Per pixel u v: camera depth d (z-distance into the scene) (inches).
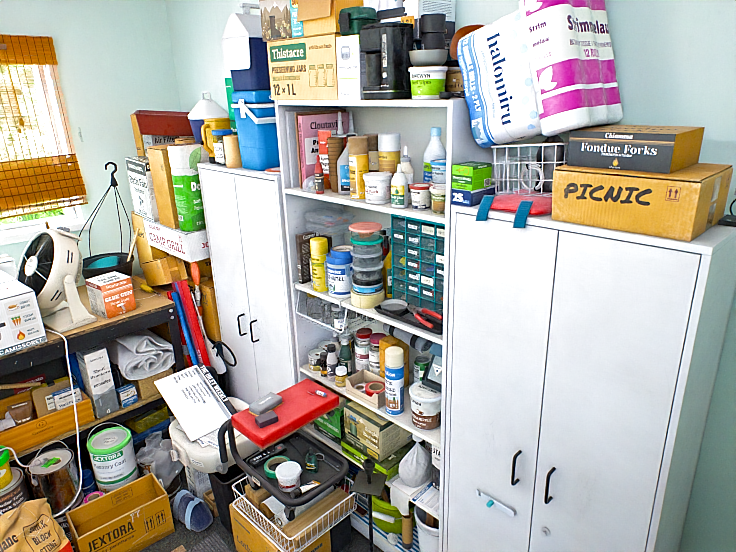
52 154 99.71
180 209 94.29
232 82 81.01
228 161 85.76
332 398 78.63
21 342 82.46
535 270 50.48
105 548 82.81
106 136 107.19
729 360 51.85
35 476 82.21
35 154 97.80
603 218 44.95
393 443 79.71
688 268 41.01
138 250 114.92
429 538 76.68
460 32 62.34
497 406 58.21
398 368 70.98
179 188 92.80
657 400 45.41
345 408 81.39
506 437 58.45
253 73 77.21
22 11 93.36
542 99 46.13
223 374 105.71
